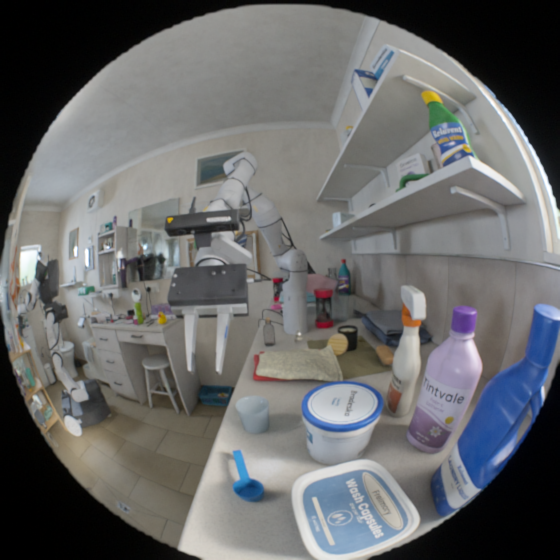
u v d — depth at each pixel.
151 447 0.999
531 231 0.162
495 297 0.324
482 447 0.073
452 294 0.527
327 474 0.158
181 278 0.376
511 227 0.238
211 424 1.427
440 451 0.190
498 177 0.155
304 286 0.888
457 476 0.081
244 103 1.172
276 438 0.328
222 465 0.251
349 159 0.827
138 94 0.633
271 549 0.070
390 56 0.223
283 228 1.698
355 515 0.088
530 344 0.066
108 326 1.379
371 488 0.122
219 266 0.398
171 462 0.910
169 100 0.878
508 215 0.239
